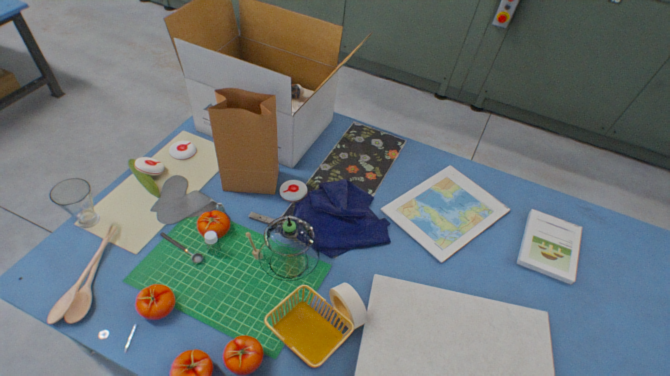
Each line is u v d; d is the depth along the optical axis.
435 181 1.430
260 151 1.207
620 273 1.257
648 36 1.915
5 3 1.974
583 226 1.363
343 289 1.042
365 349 1.022
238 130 1.158
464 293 1.177
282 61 1.505
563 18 2.011
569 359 1.078
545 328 1.091
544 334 1.080
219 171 1.280
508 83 2.359
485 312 1.107
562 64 2.163
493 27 2.179
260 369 1.007
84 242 1.193
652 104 2.114
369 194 1.364
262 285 1.144
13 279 1.107
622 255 1.300
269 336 1.057
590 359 1.082
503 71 2.322
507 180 1.472
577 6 1.951
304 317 1.092
